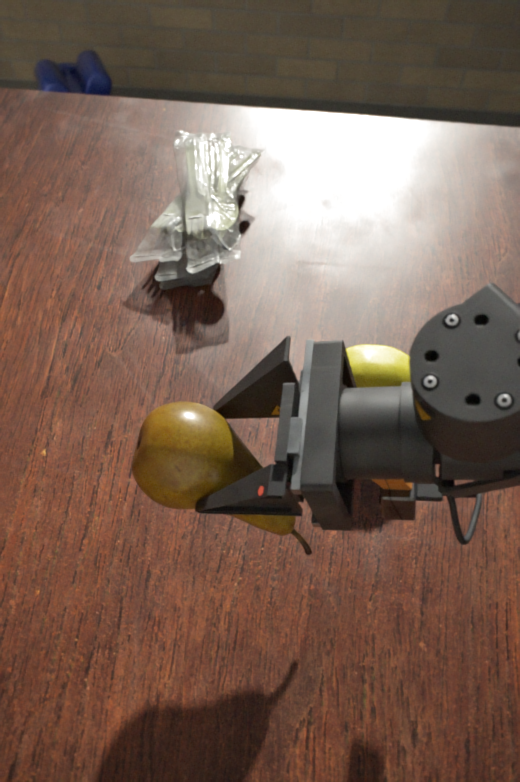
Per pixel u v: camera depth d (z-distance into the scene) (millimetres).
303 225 776
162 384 644
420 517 566
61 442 605
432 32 2192
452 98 2375
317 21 2202
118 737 468
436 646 505
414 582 533
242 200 801
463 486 375
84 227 771
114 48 2354
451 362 292
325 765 459
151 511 567
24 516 563
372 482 584
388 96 2395
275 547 549
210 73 2394
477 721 475
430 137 877
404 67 2300
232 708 479
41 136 872
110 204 795
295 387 383
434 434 317
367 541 553
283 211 790
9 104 913
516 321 290
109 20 2272
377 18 2173
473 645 505
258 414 464
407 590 529
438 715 477
